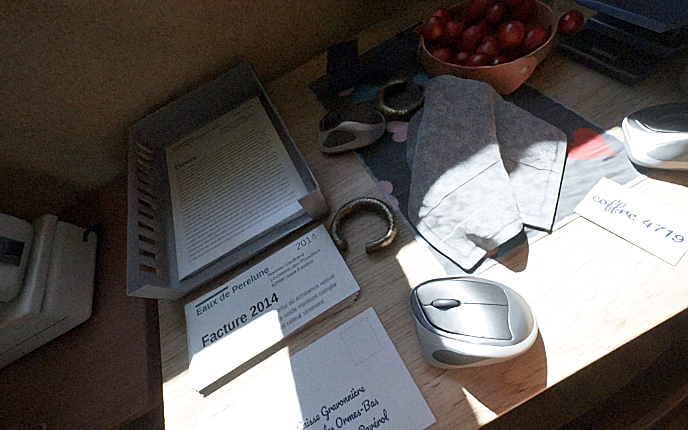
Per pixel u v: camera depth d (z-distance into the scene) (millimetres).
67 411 335
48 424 334
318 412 247
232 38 466
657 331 319
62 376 361
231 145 456
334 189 367
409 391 236
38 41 370
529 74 343
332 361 264
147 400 317
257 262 343
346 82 447
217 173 431
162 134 499
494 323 214
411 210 305
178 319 334
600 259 248
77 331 390
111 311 392
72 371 361
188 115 493
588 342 223
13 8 339
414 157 317
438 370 240
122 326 374
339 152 391
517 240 274
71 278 385
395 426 228
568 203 278
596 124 311
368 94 439
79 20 371
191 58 462
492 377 228
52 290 356
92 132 482
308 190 373
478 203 275
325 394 252
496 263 270
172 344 320
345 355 263
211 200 405
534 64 334
